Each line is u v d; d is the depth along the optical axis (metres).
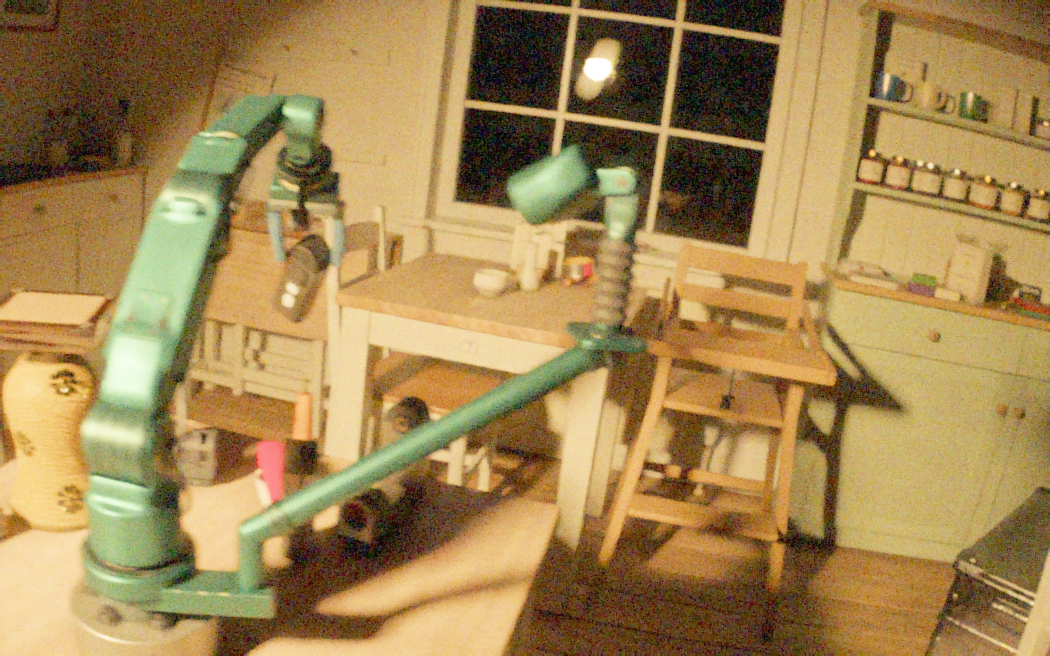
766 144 2.848
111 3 3.133
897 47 2.552
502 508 1.096
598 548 2.527
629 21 2.877
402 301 2.062
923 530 2.565
